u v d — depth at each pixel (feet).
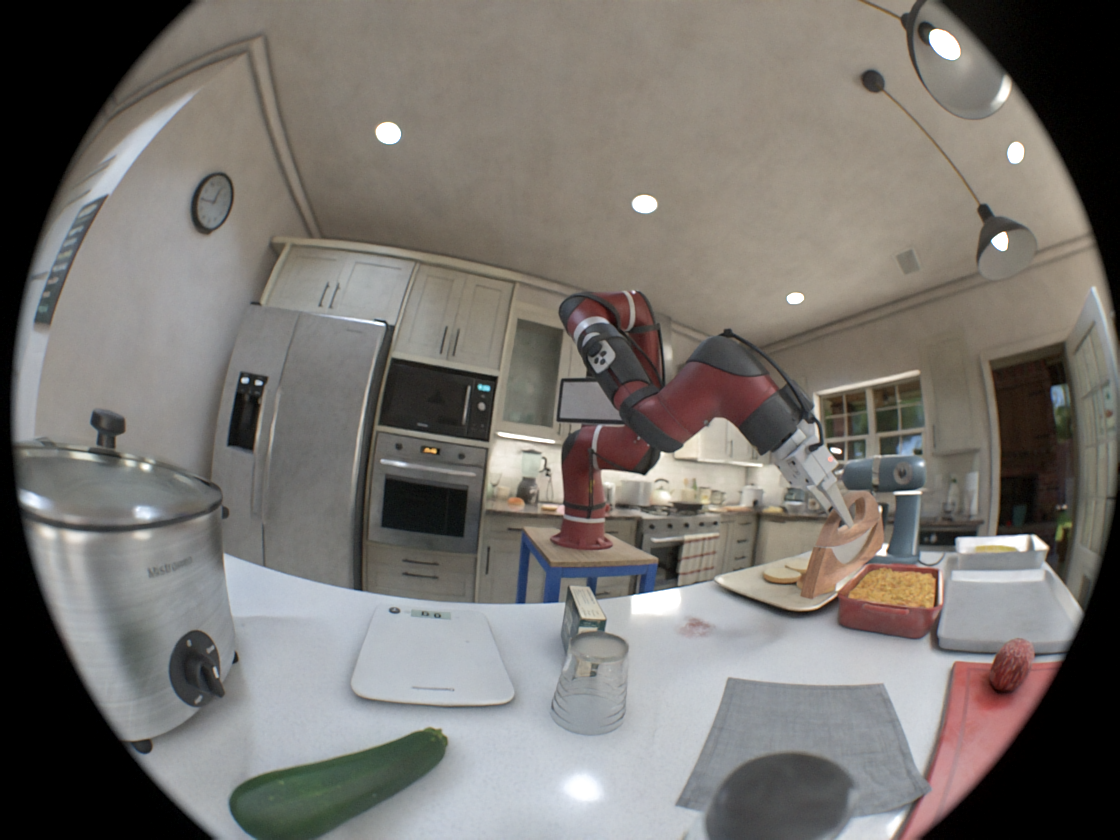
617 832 0.245
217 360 3.429
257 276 4.095
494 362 5.885
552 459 8.020
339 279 4.810
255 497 3.323
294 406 3.816
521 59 2.483
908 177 2.218
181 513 0.327
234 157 1.944
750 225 5.178
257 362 3.578
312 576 3.522
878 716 0.334
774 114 2.603
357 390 4.271
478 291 5.965
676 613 1.629
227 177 1.988
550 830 0.254
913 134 1.418
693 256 6.647
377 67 2.168
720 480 10.153
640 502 7.725
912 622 0.678
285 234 4.569
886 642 0.735
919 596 0.796
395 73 2.379
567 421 3.526
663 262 7.103
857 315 6.856
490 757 0.493
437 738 0.466
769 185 4.022
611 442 2.897
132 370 1.323
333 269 4.768
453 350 5.495
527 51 2.349
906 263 4.087
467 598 5.055
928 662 0.414
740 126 3.059
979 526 2.081
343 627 0.947
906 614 0.706
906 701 0.310
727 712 0.672
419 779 0.325
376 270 5.142
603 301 2.305
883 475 2.139
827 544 0.919
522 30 1.993
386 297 5.182
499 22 1.833
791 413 1.107
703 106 2.913
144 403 1.635
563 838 0.230
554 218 6.045
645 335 2.493
